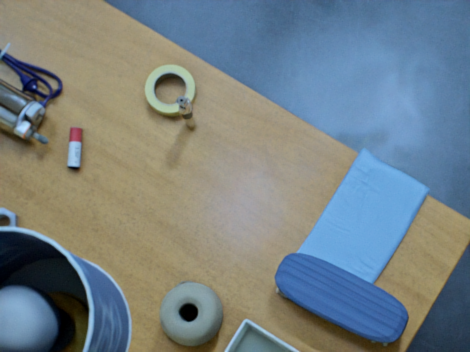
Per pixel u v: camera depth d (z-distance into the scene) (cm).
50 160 117.4
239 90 119.3
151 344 113.5
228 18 211.4
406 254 115.8
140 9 211.6
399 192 116.8
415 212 116.5
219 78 119.5
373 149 206.4
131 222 116.1
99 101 118.8
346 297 109.5
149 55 120.0
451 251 115.9
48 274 82.1
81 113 118.5
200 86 119.3
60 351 81.4
